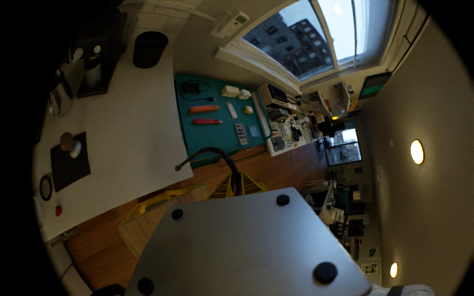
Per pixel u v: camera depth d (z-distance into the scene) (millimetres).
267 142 1015
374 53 542
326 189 2999
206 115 602
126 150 217
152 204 752
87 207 103
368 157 5194
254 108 914
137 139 244
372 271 2193
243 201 59
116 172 190
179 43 318
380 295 69
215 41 402
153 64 243
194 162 850
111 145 179
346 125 5422
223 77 756
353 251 3398
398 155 1592
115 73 145
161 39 187
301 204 52
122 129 205
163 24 171
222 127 676
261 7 246
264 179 2110
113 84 153
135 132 239
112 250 427
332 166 6554
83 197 97
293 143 1385
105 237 414
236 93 729
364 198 5770
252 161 1955
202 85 590
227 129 703
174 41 291
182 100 496
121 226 166
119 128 197
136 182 235
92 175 129
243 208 54
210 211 52
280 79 952
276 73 915
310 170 4019
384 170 2776
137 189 235
